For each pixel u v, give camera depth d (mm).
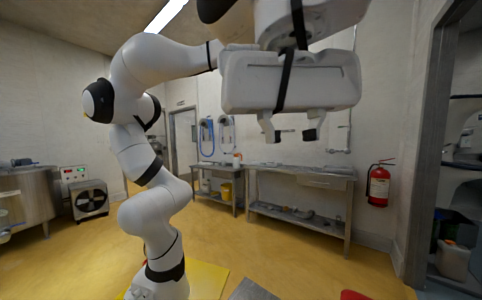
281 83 192
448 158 2326
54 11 2142
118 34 2632
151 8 2147
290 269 1486
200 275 594
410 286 1275
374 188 1570
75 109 2891
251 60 191
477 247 1688
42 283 1426
